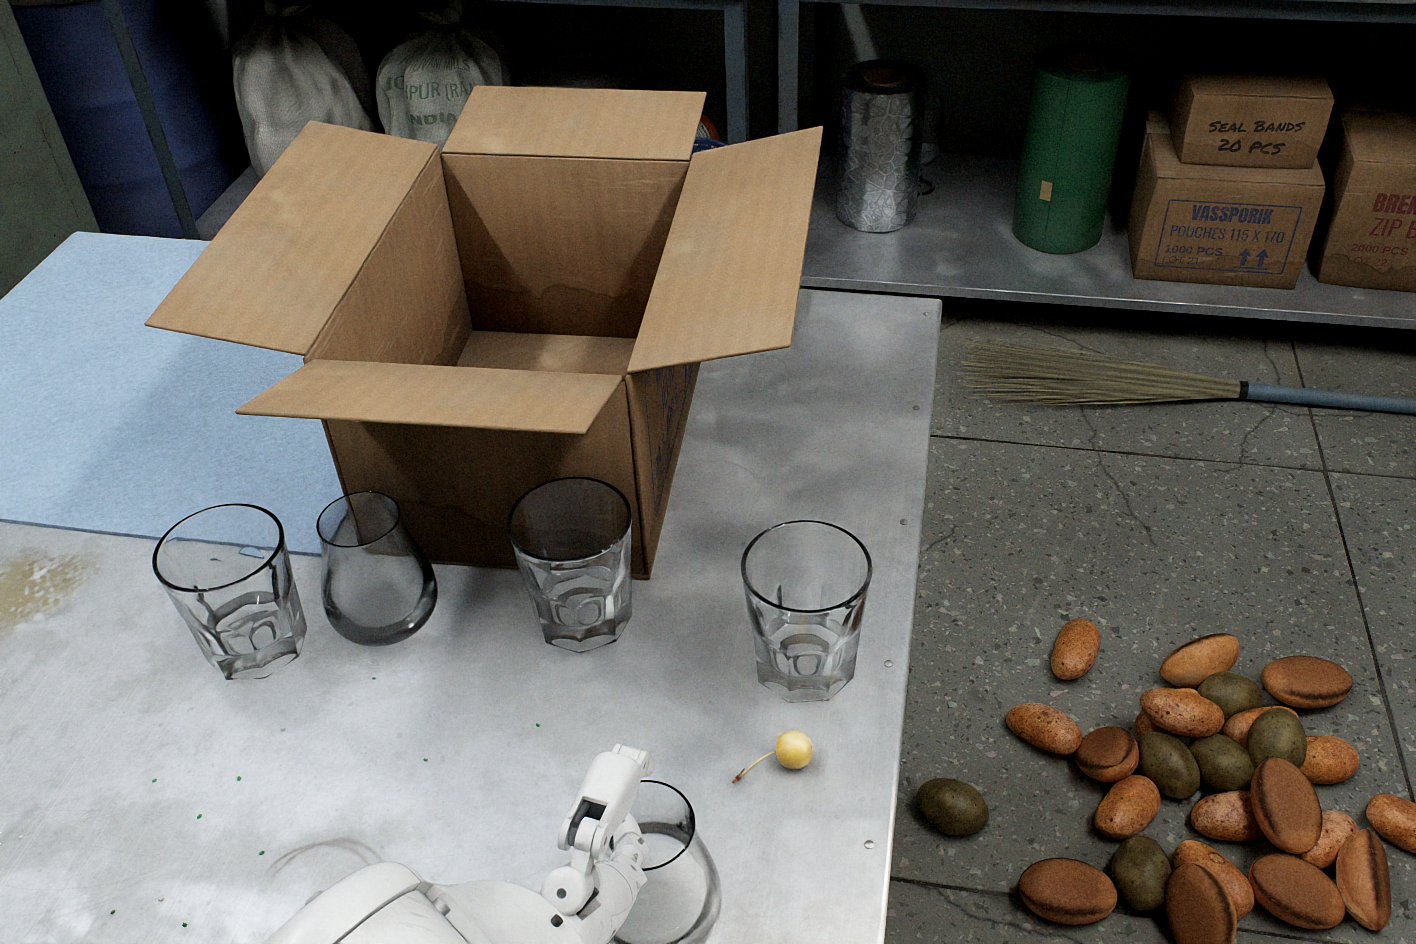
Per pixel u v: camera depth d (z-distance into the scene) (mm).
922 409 1077
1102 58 2378
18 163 2331
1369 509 2156
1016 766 1787
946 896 1640
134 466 1045
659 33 2842
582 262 1113
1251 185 2302
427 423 730
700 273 880
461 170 1069
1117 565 2075
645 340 834
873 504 990
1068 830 1708
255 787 809
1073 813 1727
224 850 775
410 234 1008
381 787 806
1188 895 1546
